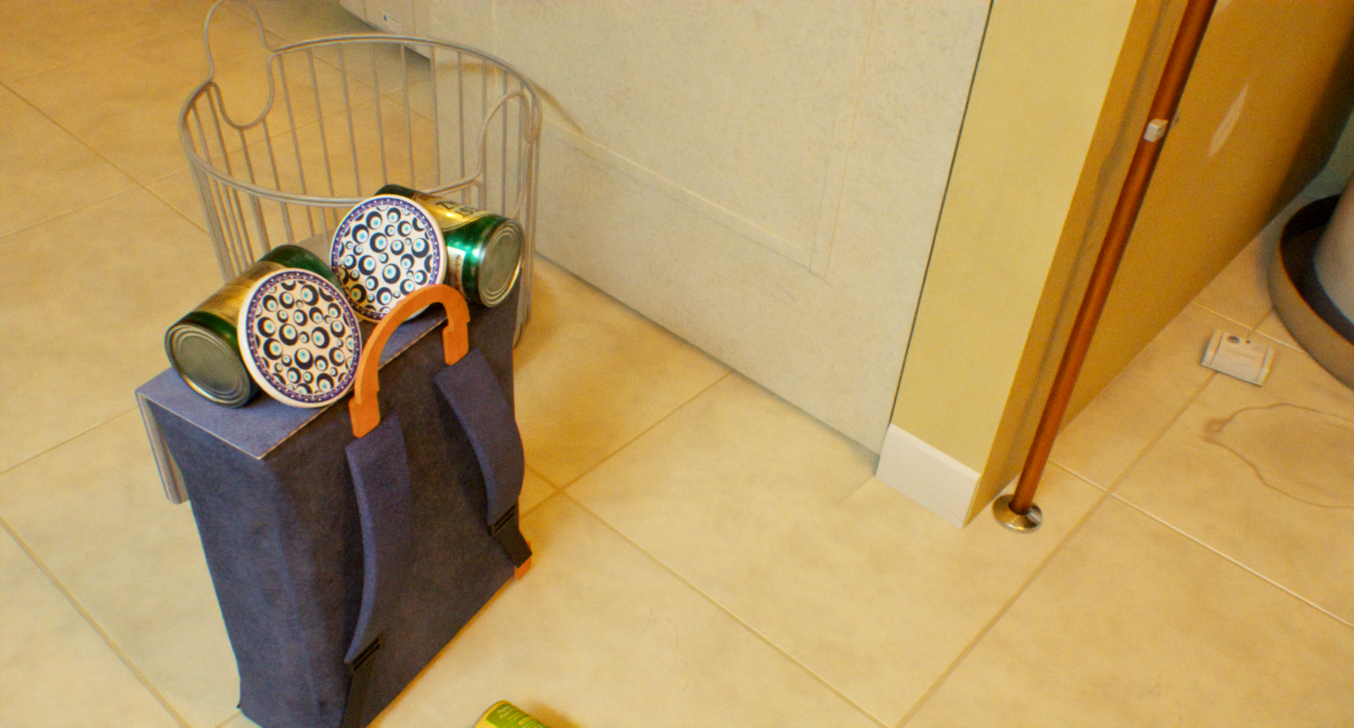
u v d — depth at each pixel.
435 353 0.940
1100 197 1.123
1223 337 1.596
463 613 1.156
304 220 1.743
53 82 2.027
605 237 1.571
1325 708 1.174
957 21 1.076
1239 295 1.730
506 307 1.004
